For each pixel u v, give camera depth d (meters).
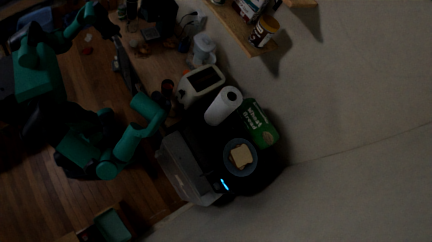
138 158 1.765
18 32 0.487
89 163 0.550
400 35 0.387
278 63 0.873
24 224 1.138
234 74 1.187
